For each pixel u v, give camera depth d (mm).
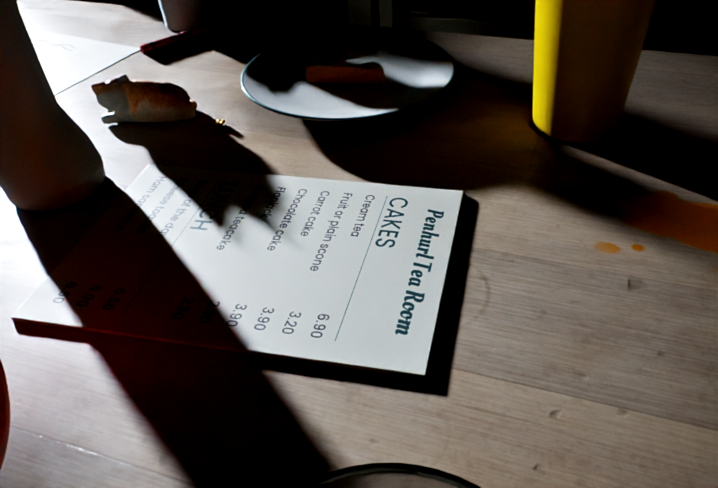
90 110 514
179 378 298
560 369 292
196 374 300
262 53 546
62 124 395
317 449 266
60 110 397
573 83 413
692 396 278
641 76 517
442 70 510
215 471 260
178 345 314
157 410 285
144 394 292
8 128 382
